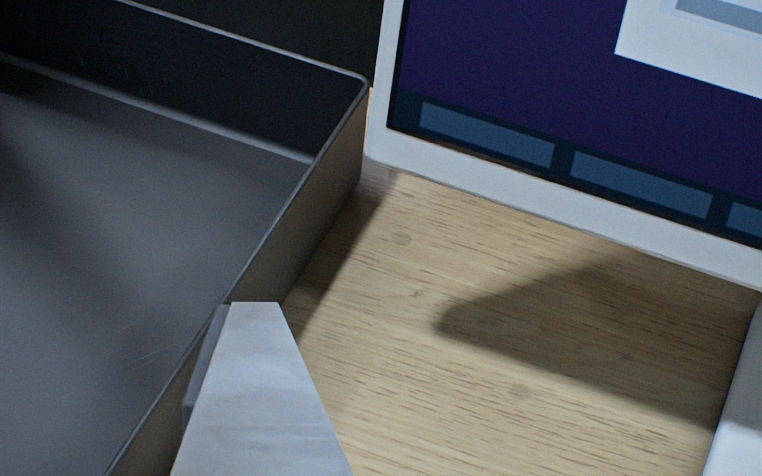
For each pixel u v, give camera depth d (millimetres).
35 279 690
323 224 714
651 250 577
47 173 738
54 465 621
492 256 730
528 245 737
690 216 561
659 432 664
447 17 550
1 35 787
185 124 771
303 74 729
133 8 743
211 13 1146
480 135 574
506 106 563
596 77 542
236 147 762
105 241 710
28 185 731
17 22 777
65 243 707
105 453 628
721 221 558
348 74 719
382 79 577
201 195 737
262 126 760
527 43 545
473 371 679
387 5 558
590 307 712
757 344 689
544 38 541
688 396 680
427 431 654
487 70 557
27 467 619
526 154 572
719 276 574
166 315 682
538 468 645
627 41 530
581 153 563
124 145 756
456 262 725
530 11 537
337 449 155
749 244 560
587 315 708
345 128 697
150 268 701
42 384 649
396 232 735
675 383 684
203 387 171
